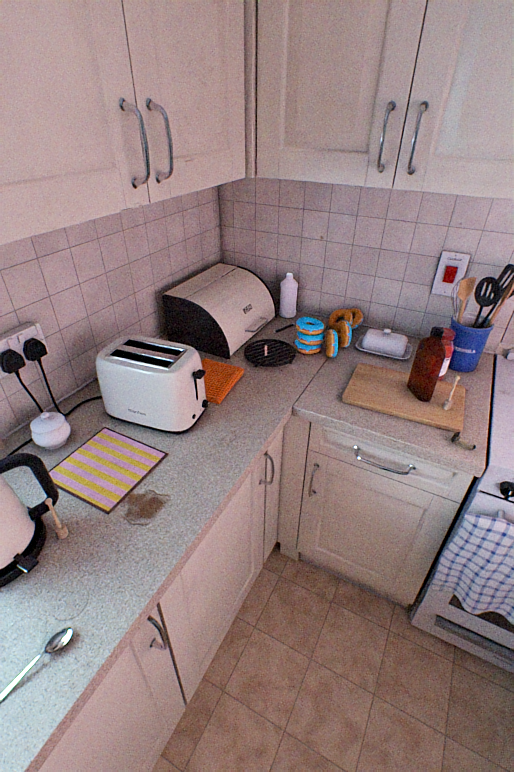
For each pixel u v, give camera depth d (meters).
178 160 0.891
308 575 1.687
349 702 1.331
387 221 1.350
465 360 1.285
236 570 1.264
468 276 1.322
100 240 1.140
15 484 0.916
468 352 1.268
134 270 1.292
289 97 1.026
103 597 0.710
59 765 0.671
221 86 0.953
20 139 0.587
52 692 0.596
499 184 0.913
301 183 1.417
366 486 1.244
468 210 1.227
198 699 1.335
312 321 1.393
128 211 1.202
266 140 1.100
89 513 0.854
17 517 0.731
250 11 0.952
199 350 1.409
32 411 1.097
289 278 1.551
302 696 1.344
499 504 1.023
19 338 0.959
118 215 1.173
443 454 1.007
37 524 0.812
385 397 1.168
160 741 1.077
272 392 1.214
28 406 1.081
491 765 1.207
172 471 0.952
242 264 1.702
